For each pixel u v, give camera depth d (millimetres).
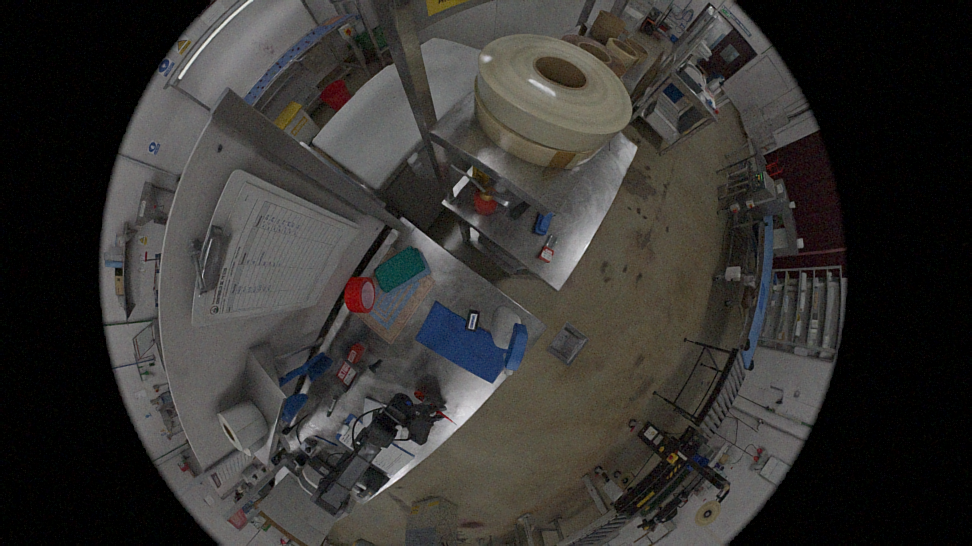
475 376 655
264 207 176
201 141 58
